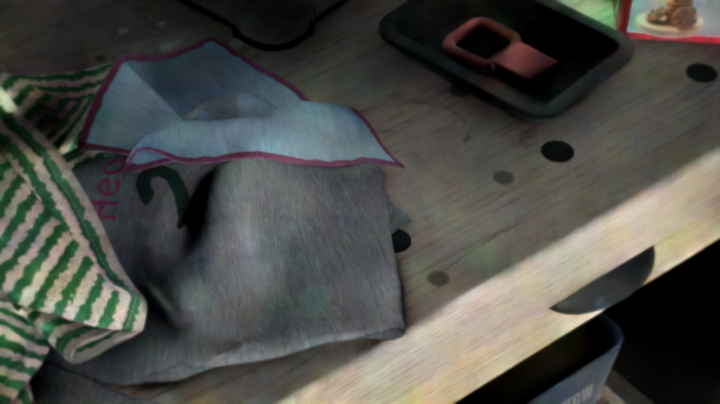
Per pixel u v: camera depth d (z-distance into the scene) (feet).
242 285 2.623
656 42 3.264
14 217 2.645
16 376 2.491
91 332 2.573
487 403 4.554
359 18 3.289
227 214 2.657
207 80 3.111
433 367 2.765
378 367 2.647
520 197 2.903
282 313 2.648
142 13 3.275
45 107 2.939
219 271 2.602
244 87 3.098
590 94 3.131
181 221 2.714
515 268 2.772
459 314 2.724
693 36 3.257
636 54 3.232
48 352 2.575
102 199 2.739
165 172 2.738
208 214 2.663
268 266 2.703
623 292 3.299
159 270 2.611
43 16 3.256
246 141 2.744
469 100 3.104
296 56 3.188
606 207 2.892
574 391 4.679
